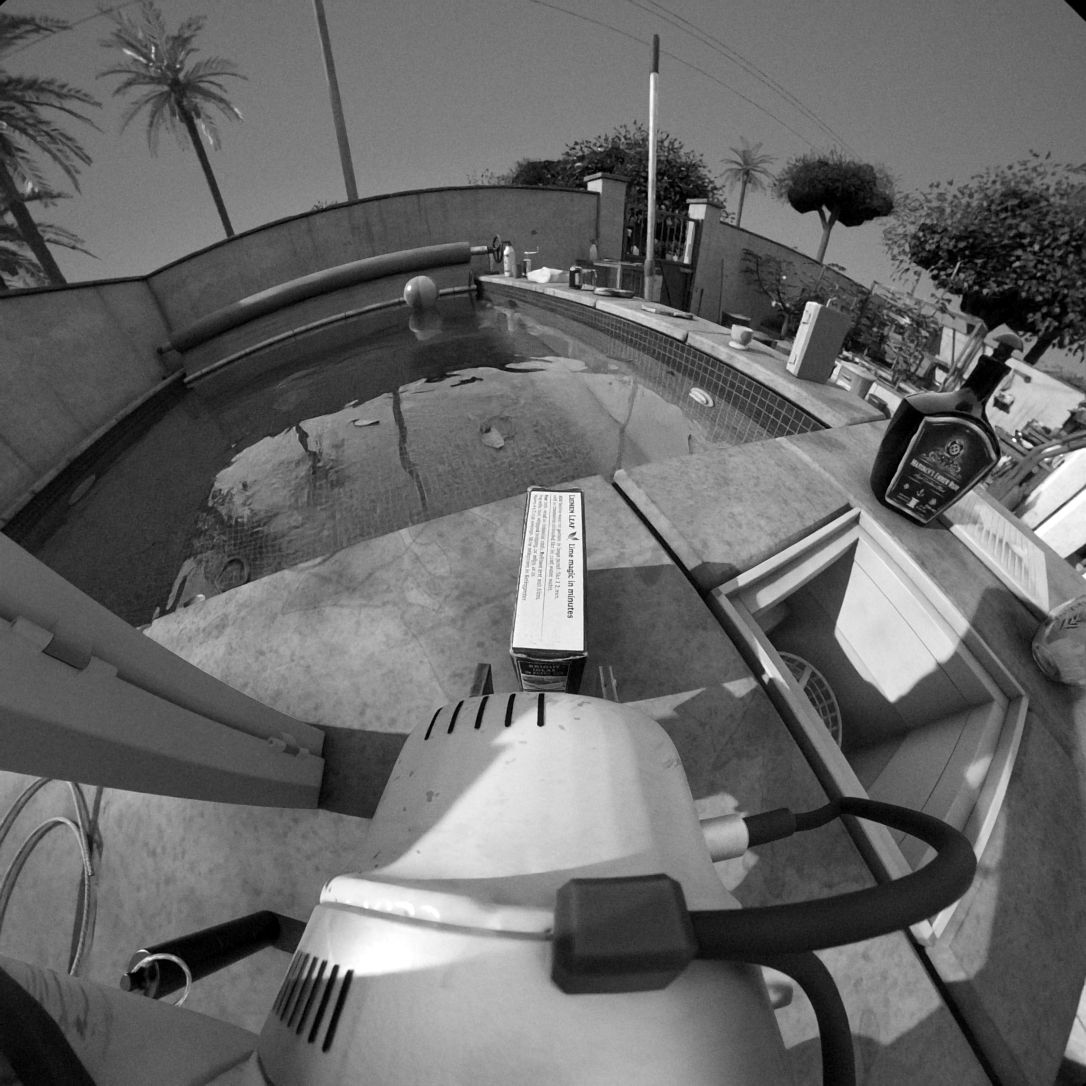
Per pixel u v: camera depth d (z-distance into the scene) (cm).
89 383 89.6
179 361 175.0
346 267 177.9
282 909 8.2
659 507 25.9
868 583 25.2
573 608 11.8
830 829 10.0
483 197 197.7
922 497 22.4
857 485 29.1
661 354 87.2
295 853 10.2
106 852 6.9
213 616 19.2
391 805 5.0
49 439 68.3
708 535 23.8
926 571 20.5
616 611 19.9
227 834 10.0
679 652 17.9
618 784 5.1
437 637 19.0
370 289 200.7
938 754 13.9
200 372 167.5
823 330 45.4
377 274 192.8
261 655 17.5
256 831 10.5
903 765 16.7
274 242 159.0
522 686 13.3
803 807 11.1
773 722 14.5
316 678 16.9
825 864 8.9
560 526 14.5
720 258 298.7
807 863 9.2
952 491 19.5
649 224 86.4
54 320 60.6
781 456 31.9
